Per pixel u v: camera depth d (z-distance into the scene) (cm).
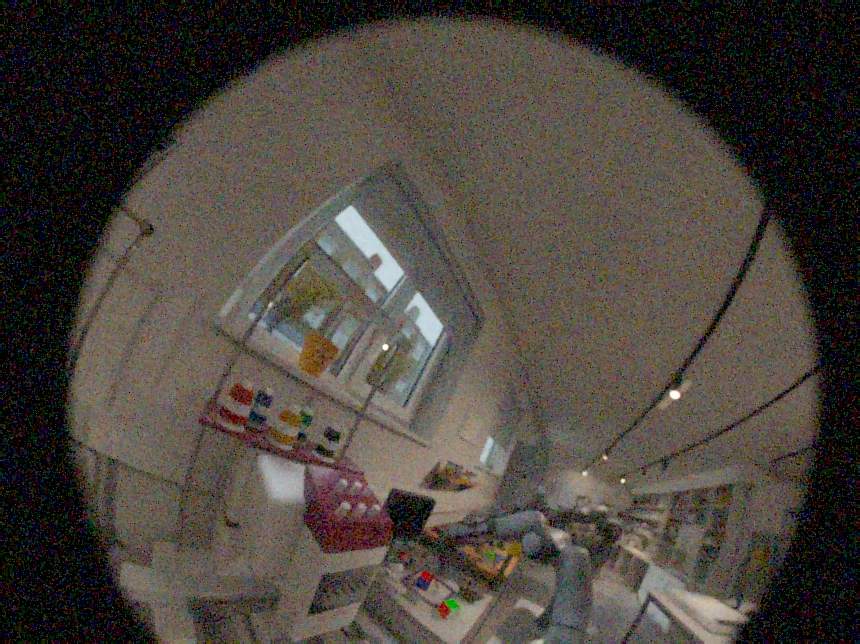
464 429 146.9
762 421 63.2
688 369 99.3
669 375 117.3
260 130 18.4
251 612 18.4
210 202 20.4
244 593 19.2
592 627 30.6
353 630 28.5
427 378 131.6
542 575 265.0
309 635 18.0
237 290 36.7
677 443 184.7
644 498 426.6
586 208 64.1
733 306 45.2
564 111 29.8
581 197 60.7
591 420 264.8
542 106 31.3
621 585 251.6
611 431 262.1
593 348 147.6
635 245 64.8
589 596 33.1
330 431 45.8
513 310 157.5
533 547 47.9
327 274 43.4
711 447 141.9
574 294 114.4
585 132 33.9
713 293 50.9
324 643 28.4
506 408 230.7
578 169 49.8
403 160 57.3
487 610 148.0
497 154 58.6
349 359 90.0
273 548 20.7
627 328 111.2
